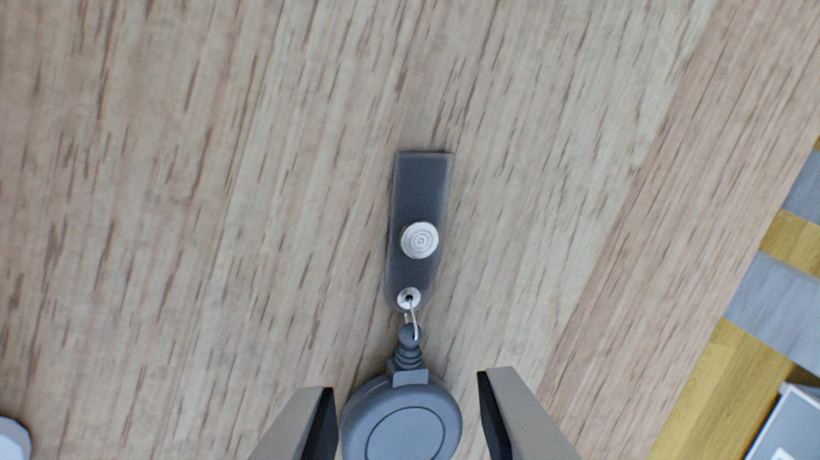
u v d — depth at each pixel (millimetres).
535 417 102
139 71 114
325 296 143
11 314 123
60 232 120
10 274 120
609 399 187
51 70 109
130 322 131
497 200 148
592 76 144
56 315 126
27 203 116
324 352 149
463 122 138
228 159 125
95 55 111
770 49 157
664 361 188
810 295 275
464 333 160
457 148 140
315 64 123
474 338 162
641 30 143
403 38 127
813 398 1391
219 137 123
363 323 150
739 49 154
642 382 189
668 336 185
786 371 1452
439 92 134
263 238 133
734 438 1487
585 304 170
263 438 105
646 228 166
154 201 123
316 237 137
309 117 127
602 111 148
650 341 183
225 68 118
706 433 1445
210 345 139
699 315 186
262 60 120
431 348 159
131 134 117
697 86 154
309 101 126
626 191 160
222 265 133
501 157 144
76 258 123
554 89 142
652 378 190
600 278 168
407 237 138
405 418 152
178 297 132
